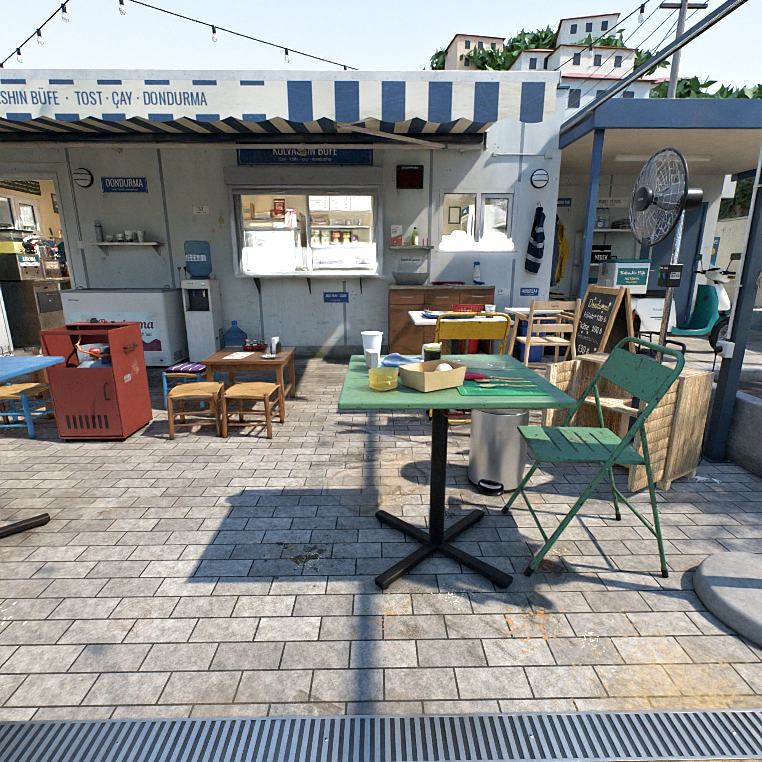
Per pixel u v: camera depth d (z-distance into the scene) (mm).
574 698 1196
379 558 1766
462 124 4385
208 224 5127
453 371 1406
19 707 1173
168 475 2463
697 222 7080
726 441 2609
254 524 1998
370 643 1370
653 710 1159
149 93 2814
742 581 1514
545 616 1473
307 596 1564
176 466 2573
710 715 1146
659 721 1134
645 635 1398
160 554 1792
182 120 4170
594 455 1622
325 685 1233
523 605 1520
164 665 1295
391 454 2733
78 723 1128
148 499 2212
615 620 1457
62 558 1768
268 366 3315
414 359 1782
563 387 2588
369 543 1861
